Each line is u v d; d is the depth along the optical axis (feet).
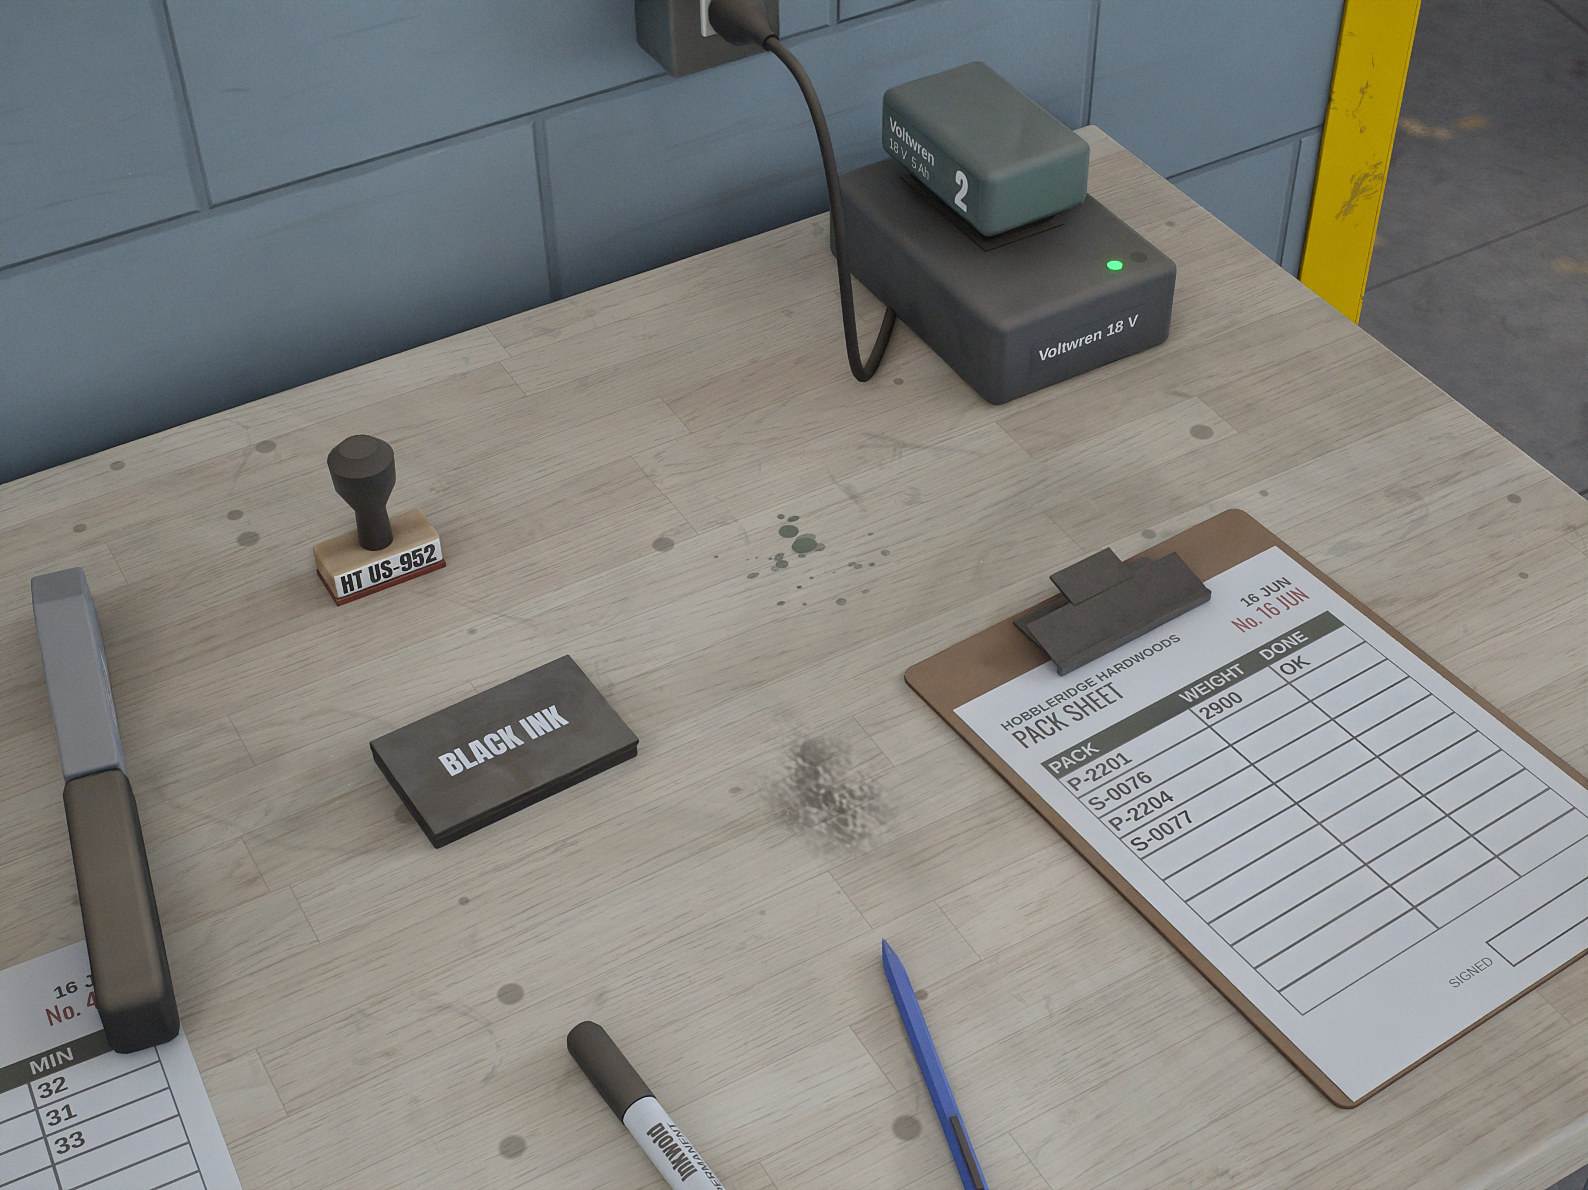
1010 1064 3.093
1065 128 4.186
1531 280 9.598
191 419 4.273
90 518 3.981
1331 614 3.744
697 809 3.450
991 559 3.873
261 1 3.832
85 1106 3.057
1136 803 3.435
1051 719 3.570
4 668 3.699
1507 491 3.994
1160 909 3.279
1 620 3.785
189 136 3.915
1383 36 5.361
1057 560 3.869
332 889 3.339
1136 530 3.926
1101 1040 3.122
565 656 3.639
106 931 3.131
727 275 4.523
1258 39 5.163
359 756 3.541
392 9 3.970
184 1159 2.993
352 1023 3.157
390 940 3.267
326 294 4.260
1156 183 4.761
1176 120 5.184
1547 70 10.920
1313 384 4.233
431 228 4.294
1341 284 5.864
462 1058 3.111
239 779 3.507
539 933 3.273
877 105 4.688
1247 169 5.417
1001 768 3.493
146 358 4.140
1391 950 3.219
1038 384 4.192
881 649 3.710
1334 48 5.317
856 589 3.820
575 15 4.174
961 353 4.198
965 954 3.236
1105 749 3.520
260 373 4.291
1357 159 5.589
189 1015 3.170
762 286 4.493
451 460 4.091
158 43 3.782
